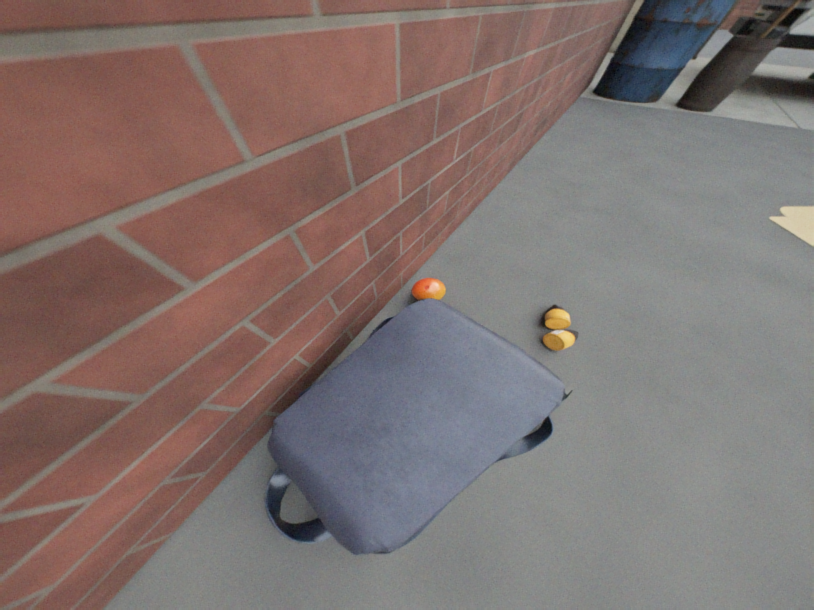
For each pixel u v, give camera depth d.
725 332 0.634
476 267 0.745
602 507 0.410
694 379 0.553
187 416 0.273
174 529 0.366
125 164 0.139
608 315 0.653
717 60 1.636
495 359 0.368
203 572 0.349
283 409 0.461
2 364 0.139
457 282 0.705
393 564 0.361
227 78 0.156
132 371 0.200
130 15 0.116
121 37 0.117
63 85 0.111
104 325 0.169
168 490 0.310
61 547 0.228
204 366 0.257
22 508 0.185
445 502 0.294
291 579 0.348
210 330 0.241
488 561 0.366
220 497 0.400
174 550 0.362
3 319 0.131
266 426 0.440
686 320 0.652
